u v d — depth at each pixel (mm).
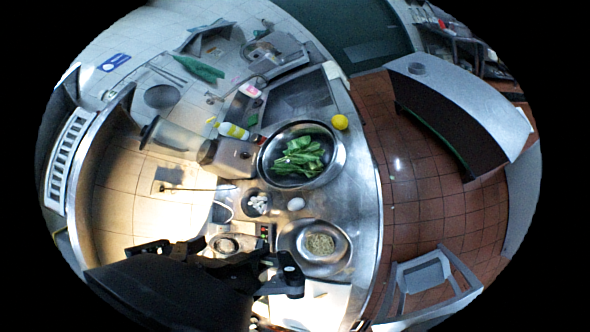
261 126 745
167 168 510
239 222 530
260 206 531
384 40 858
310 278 317
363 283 235
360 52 1182
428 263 444
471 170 480
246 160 575
